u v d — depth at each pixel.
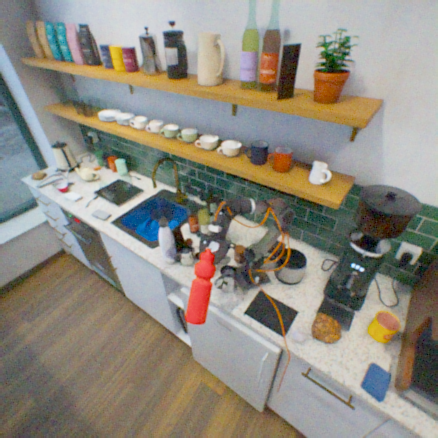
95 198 1.900
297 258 1.338
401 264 1.161
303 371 1.114
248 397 1.596
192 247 1.383
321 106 0.895
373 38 0.877
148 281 1.672
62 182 2.088
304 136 1.191
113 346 1.986
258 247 1.202
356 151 1.092
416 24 0.807
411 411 0.891
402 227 0.901
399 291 1.246
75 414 1.666
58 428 1.617
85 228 1.830
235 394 1.726
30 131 2.331
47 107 2.037
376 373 0.957
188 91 1.141
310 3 0.926
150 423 1.618
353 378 0.965
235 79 1.235
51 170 2.246
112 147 2.214
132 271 1.756
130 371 1.848
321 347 1.053
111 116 1.742
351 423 1.104
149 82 1.249
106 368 1.867
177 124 1.627
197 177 1.766
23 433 1.608
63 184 1.982
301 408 1.322
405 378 0.858
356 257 1.023
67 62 1.709
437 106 0.873
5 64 1.919
